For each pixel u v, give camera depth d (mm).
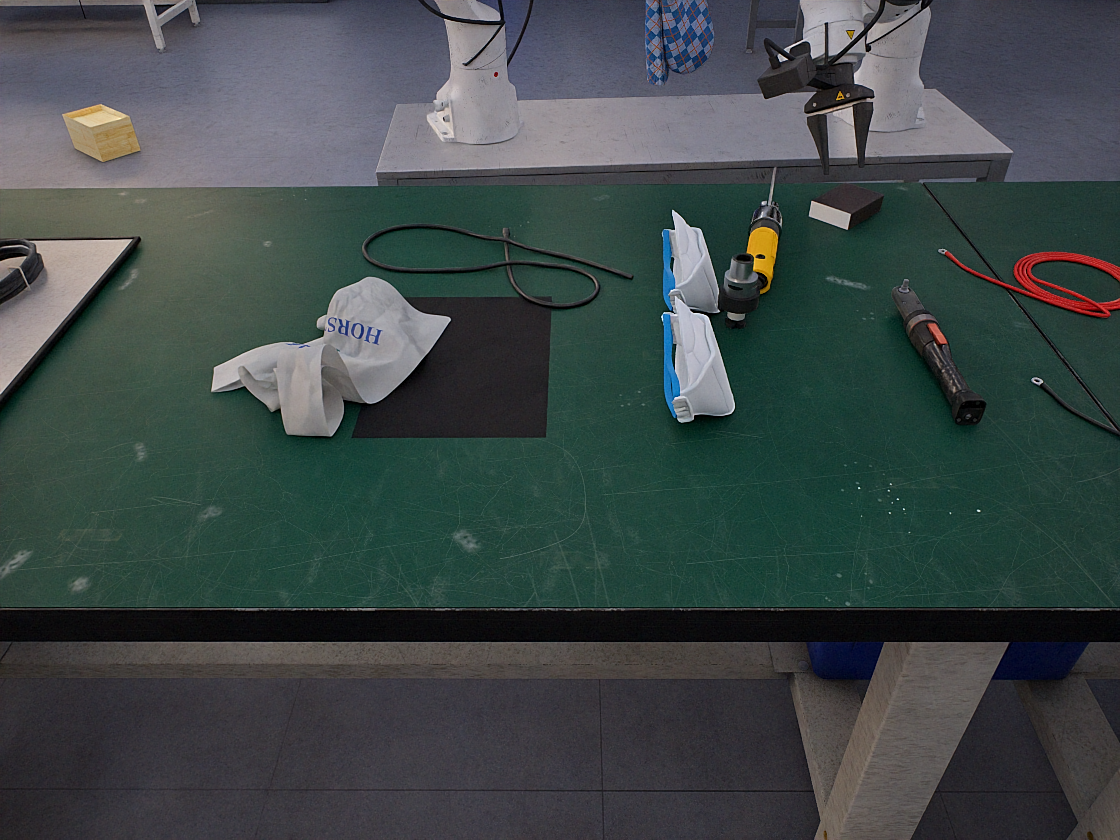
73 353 1052
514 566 771
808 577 757
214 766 1475
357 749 1497
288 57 4848
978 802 1410
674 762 1471
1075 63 4593
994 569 762
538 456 890
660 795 1426
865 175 1667
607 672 1409
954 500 832
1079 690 1346
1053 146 3666
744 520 814
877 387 978
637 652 1413
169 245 1278
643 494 843
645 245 1261
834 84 1279
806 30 1284
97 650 1428
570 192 1413
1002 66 4566
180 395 981
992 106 4072
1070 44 4878
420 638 758
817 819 1391
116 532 810
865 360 1021
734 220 1323
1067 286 1153
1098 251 1230
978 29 5151
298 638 759
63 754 1496
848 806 1094
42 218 1357
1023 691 1371
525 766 1469
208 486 859
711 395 887
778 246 1254
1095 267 1192
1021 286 1154
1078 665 1380
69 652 1426
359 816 1403
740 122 1794
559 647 1423
